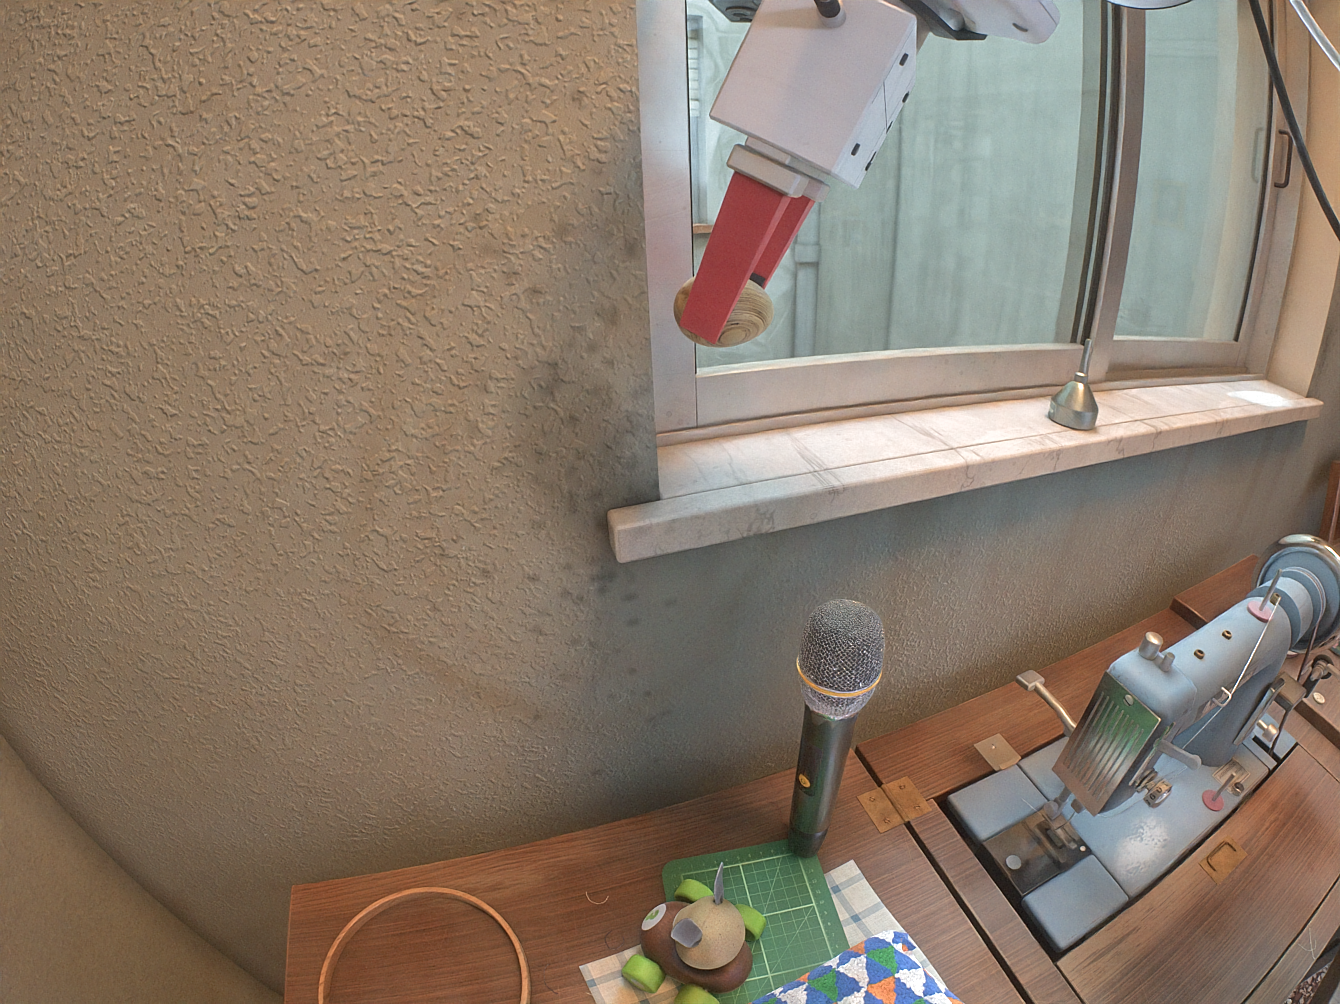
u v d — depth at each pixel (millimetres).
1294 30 468
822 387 534
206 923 502
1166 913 370
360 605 386
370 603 388
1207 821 429
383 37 224
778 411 533
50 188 182
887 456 476
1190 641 382
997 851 448
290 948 376
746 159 235
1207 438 596
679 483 442
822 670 336
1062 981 345
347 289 288
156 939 429
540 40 253
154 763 383
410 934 404
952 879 438
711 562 469
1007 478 493
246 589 349
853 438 509
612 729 529
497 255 308
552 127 281
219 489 312
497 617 429
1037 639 714
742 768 626
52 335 222
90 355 240
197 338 266
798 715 609
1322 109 507
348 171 256
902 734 578
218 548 329
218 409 290
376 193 268
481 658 443
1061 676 628
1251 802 438
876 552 525
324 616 380
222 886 479
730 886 447
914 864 455
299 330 288
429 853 543
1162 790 335
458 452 359
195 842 439
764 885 447
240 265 257
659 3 327
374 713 435
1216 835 419
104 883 385
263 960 568
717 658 525
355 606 385
